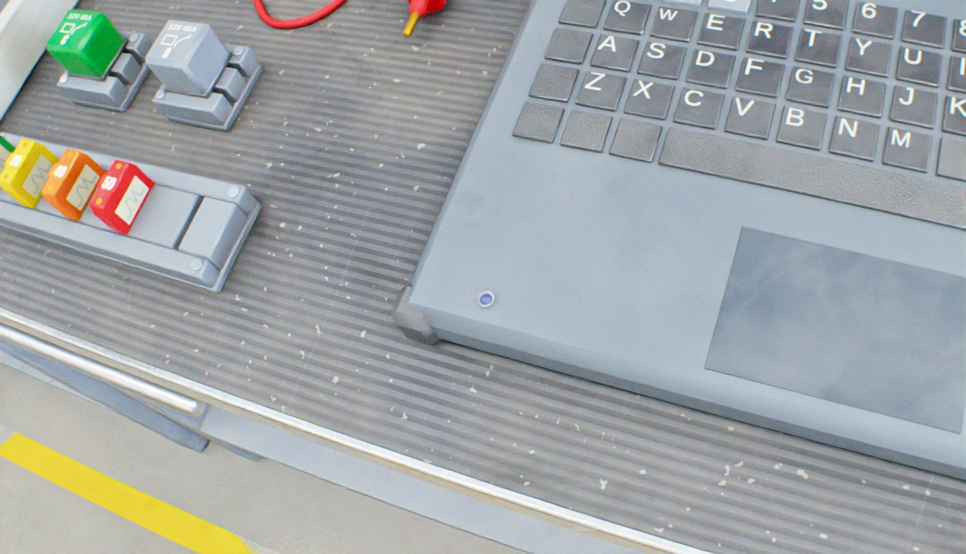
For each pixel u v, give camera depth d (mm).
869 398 276
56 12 486
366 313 362
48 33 485
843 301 292
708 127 333
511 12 418
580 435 320
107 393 1108
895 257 295
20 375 1507
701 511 299
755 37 346
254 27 454
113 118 449
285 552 1257
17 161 394
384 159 395
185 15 473
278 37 447
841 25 340
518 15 416
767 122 327
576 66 361
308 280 376
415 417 338
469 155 354
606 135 341
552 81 358
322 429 347
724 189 321
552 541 988
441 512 1031
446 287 329
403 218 379
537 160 344
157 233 382
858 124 318
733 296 302
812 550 284
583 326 310
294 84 429
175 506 1327
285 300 374
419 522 1235
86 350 393
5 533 1372
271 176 406
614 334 306
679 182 326
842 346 285
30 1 466
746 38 349
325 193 394
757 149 323
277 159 410
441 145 392
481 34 416
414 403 340
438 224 344
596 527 308
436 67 413
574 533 987
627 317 308
